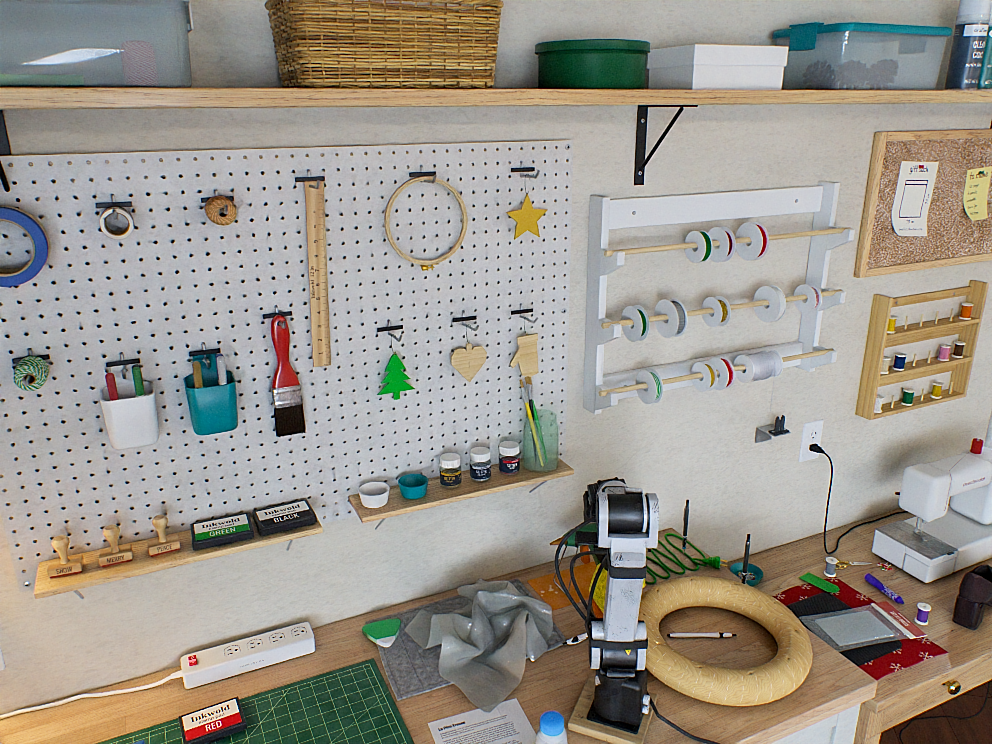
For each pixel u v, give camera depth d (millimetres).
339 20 1077
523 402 1628
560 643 1534
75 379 1240
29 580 1300
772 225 1819
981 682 1861
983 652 1745
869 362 2083
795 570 2058
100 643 1412
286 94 1051
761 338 1912
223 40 1213
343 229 1358
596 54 1272
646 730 1313
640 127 1579
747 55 1411
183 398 1322
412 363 1490
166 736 1318
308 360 1398
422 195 1428
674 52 1421
